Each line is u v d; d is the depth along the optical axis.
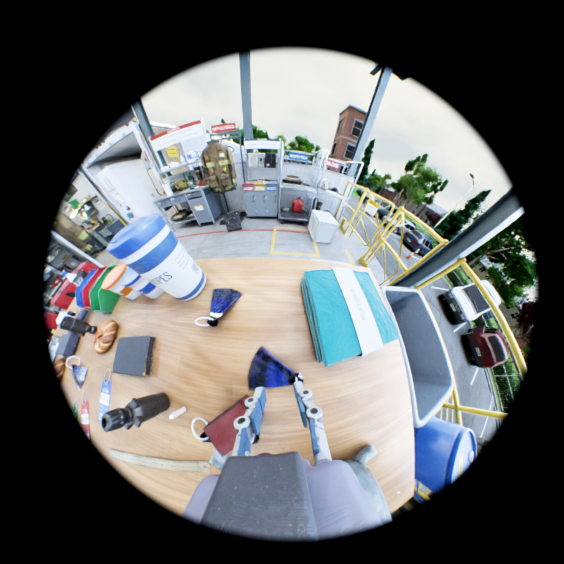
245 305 0.241
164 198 1.087
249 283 0.271
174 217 1.552
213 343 0.188
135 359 0.112
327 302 0.204
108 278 0.118
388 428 0.116
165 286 0.152
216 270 0.281
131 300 0.186
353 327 0.180
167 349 0.159
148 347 0.136
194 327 0.196
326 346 0.160
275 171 1.588
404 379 0.175
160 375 0.128
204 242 1.602
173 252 0.139
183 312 0.208
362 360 0.202
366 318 0.189
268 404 0.147
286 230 1.969
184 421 0.098
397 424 0.118
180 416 0.100
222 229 1.848
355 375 0.185
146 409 0.062
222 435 0.075
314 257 1.630
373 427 0.123
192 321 0.202
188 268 0.184
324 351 0.156
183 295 0.198
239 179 1.640
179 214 1.608
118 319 0.147
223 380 0.157
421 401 0.275
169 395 0.114
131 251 0.074
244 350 0.193
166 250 0.124
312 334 0.208
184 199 1.265
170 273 0.146
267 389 0.162
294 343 0.212
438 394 0.246
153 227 0.090
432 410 0.192
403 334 0.672
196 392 0.134
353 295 0.213
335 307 0.199
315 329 0.198
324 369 0.190
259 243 1.671
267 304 0.248
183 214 1.610
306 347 0.210
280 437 0.116
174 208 1.805
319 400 0.158
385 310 0.210
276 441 0.111
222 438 0.073
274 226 2.016
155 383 0.116
